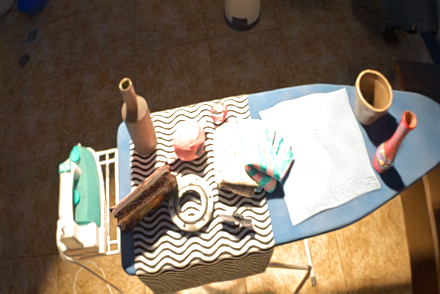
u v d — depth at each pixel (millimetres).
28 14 2413
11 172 1897
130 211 743
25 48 2319
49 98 2100
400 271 1567
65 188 724
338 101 934
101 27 2322
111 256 1680
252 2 2088
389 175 840
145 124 803
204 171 869
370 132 892
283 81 2052
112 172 1866
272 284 1596
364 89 890
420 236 1468
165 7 2356
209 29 2245
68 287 1618
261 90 2032
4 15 2542
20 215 1782
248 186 812
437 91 1463
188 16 2305
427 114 909
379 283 1555
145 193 750
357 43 2161
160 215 828
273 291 1583
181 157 842
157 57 2171
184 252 790
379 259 1603
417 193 1557
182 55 2166
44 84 2152
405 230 1494
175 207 812
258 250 791
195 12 2318
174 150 850
